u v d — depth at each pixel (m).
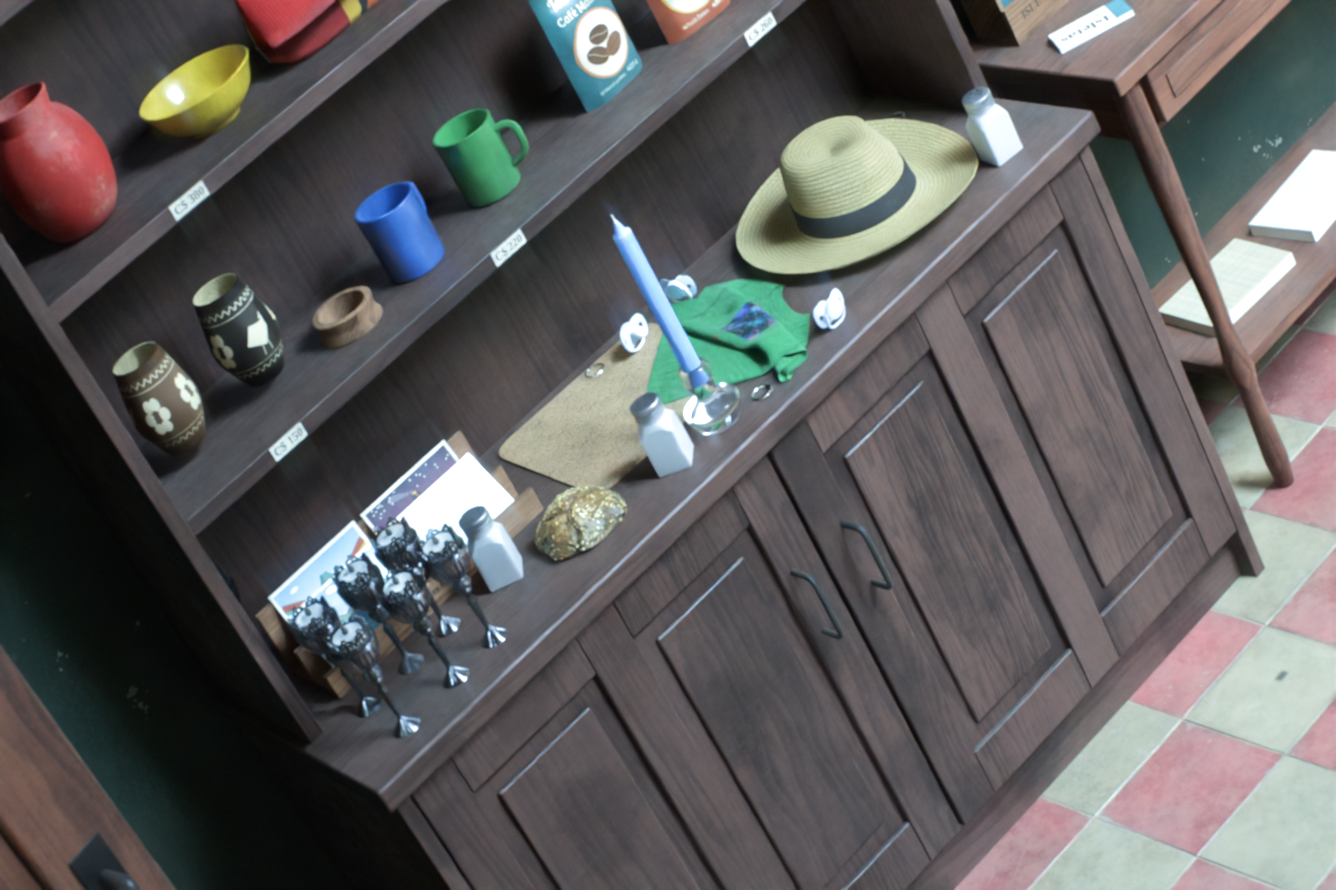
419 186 3.670
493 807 3.423
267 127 3.253
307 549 3.664
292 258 3.576
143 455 3.471
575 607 3.409
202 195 3.217
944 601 3.800
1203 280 4.116
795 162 3.794
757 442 3.532
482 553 3.485
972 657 3.850
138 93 3.406
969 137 3.876
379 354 3.398
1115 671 4.070
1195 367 4.286
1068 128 3.772
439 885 3.422
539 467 3.696
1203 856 3.774
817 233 3.811
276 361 3.410
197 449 3.414
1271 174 4.598
